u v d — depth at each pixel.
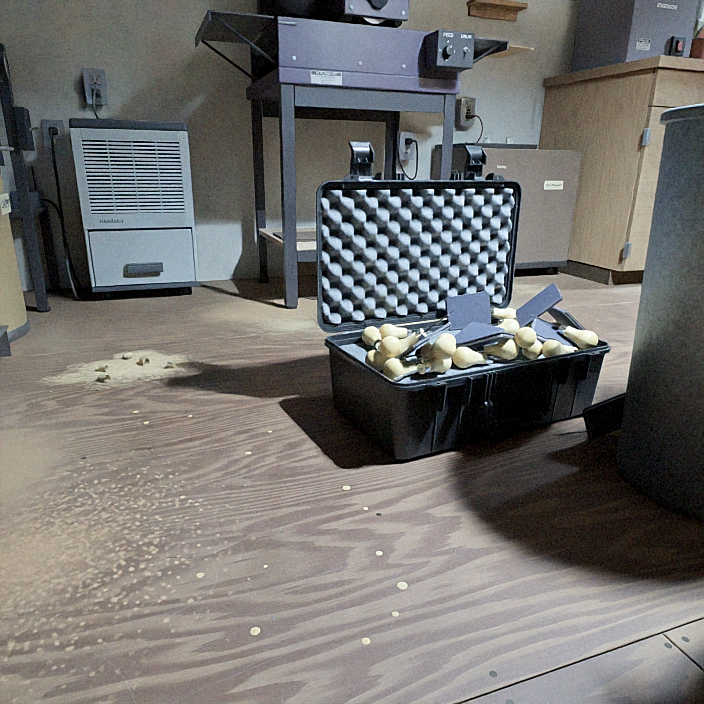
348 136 2.363
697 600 0.648
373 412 0.967
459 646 0.581
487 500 0.836
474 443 1.006
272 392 1.217
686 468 0.784
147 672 0.547
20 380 1.262
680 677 0.549
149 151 1.854
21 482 0.864
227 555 0.711
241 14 1.593
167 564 0.694
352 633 0.596
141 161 1.858
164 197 1.912
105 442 0.991
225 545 0.729
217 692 0.527
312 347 1.517
